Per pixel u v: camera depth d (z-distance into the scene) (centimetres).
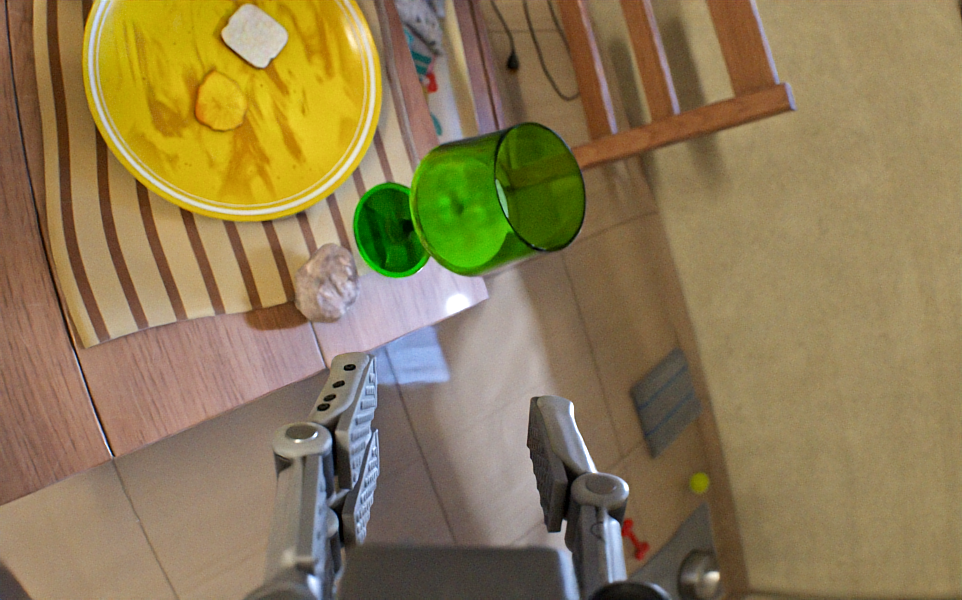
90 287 37.0
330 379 19.2
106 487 97.2
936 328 149.2
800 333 179.7
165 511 103.5
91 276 37.2
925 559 162.0
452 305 56.5
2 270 33.3
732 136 178.5
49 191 35.8
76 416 35.4
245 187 44.5
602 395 182.4
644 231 206.7
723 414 205.6
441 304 55.8
